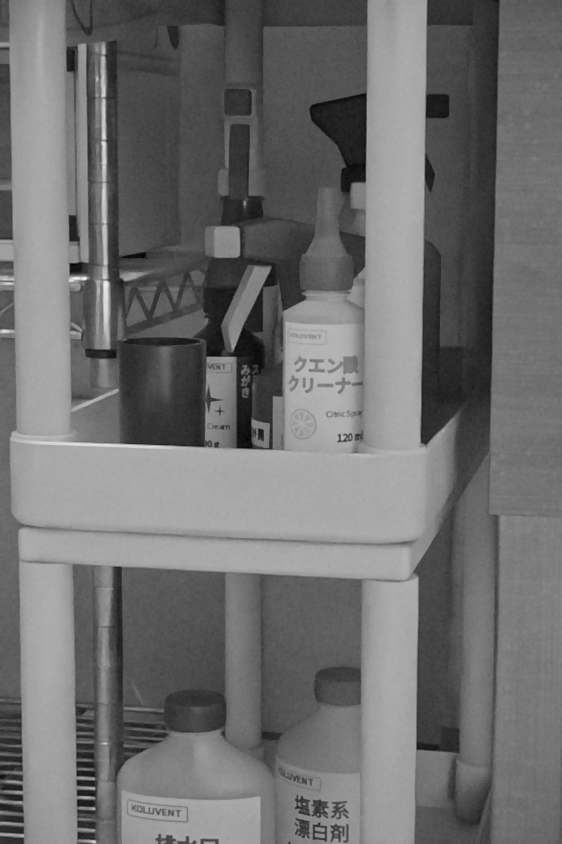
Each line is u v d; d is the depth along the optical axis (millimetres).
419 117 867
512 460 953
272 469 893
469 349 1309
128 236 1296
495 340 945
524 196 932
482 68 1279
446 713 1480
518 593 966
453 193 1524
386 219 870
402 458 883
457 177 1521
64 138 908
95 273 1161
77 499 916
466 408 1055
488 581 1331
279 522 896
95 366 1171
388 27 857
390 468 882
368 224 878
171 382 974
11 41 899
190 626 1625
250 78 1314
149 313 1252
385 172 867
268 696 1620
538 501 953
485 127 1283
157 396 975
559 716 971
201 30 1546
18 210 908
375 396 885
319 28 1526
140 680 1642
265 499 896
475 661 1340
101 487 912
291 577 1600
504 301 942
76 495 915
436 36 1508
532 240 934
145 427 979
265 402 976
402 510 886
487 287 1299
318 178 1544
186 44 1551
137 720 1558
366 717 912
